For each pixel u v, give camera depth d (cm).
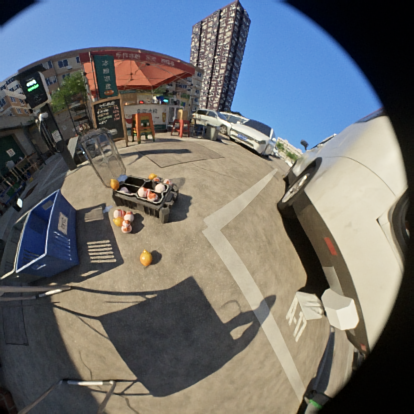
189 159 106.3
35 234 33.0
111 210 61.8
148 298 35.2
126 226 48.6
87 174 91.5
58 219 36.5
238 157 144.9
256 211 64.2
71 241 42.4
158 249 48.6
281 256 39.5
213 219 58.8
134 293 36.2
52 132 47.7
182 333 24.8
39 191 84.8
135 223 56.7
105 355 14.1
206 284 38.2
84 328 21.1
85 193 72.4
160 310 32.1
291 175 75.2
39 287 14.6
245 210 64.2
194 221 57.9
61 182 89.1
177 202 66.0
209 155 122.5
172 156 109.0
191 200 67.3
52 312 20.0
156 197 50.2
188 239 51.7
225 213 61.7
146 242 50.6
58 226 34.9
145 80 165.6
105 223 56.2
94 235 51.4
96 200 67.1
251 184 88.6
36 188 93.4
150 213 57.3
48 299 23.7
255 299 28.5
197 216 60.0
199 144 156.0
